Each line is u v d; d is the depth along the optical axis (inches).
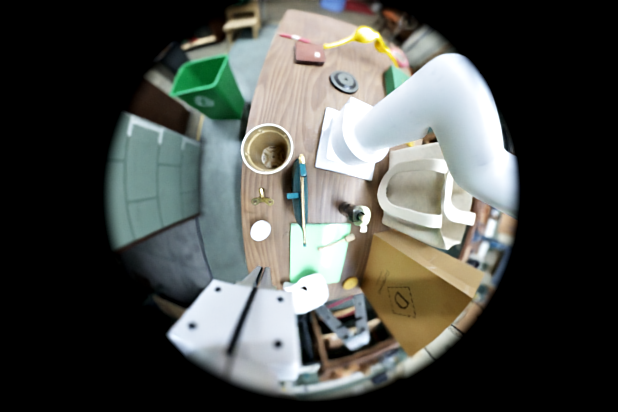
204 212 35.85
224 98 21.28
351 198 12.72
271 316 2.35
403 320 6.52
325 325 53.80
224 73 16.57
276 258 12.09
